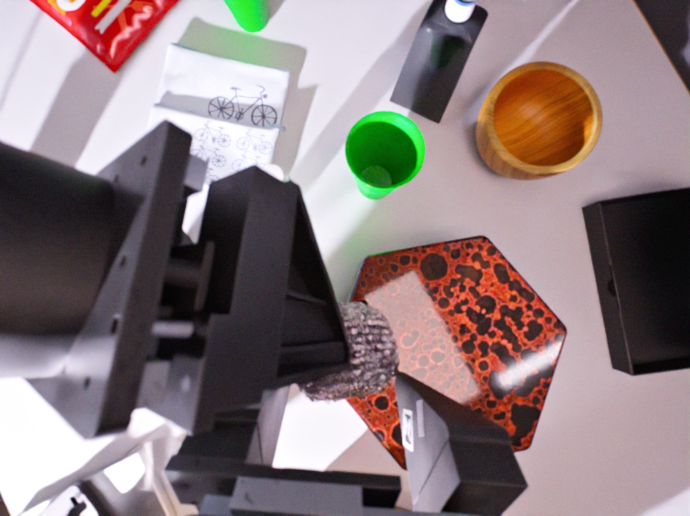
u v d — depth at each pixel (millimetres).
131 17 400
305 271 120
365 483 92
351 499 88
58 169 73
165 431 384
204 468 92
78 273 67
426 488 128
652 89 402
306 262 116
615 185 396
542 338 300
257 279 79
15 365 67
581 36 406
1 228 58
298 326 121
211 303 77
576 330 386
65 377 70
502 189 396
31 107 407
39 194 64
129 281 59
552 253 392
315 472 94
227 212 83
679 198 392
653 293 386
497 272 304
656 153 397
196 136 389
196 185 75
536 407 297
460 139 400
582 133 347
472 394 298
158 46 410
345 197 397
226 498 90
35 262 61
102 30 397
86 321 70
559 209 394
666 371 360
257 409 112
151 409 74
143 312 60
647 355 382
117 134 404
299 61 407
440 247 305
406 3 410
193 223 397
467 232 394
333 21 410
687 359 377
